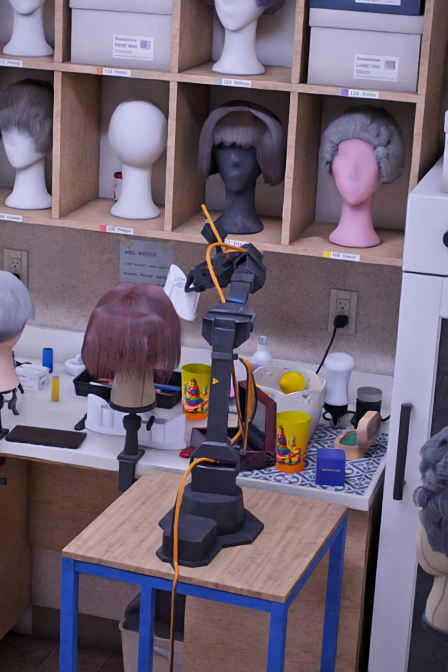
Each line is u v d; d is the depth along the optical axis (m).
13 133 3.700
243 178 3.574
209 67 3.630
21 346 4.124
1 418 3.684
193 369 3.762
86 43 3.574
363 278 3.814
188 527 3.025
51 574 4.324
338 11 3.379
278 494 3.337
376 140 3.455
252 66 3.531
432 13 3.297
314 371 3.900
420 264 3.192
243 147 3.554
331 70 3.425
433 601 2.086
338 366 3.643
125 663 3.889
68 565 3.027
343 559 3.331
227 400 3.081
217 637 3.564
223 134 3.537
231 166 3.567
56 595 4.339
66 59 3.606
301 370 3.655
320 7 3.386
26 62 3.599
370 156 3.479
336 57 3.413
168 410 3.790
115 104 3.866
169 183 3.585
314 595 3.460
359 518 3.374
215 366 3.073
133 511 3.216
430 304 3.212
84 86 3.745
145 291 3.323
